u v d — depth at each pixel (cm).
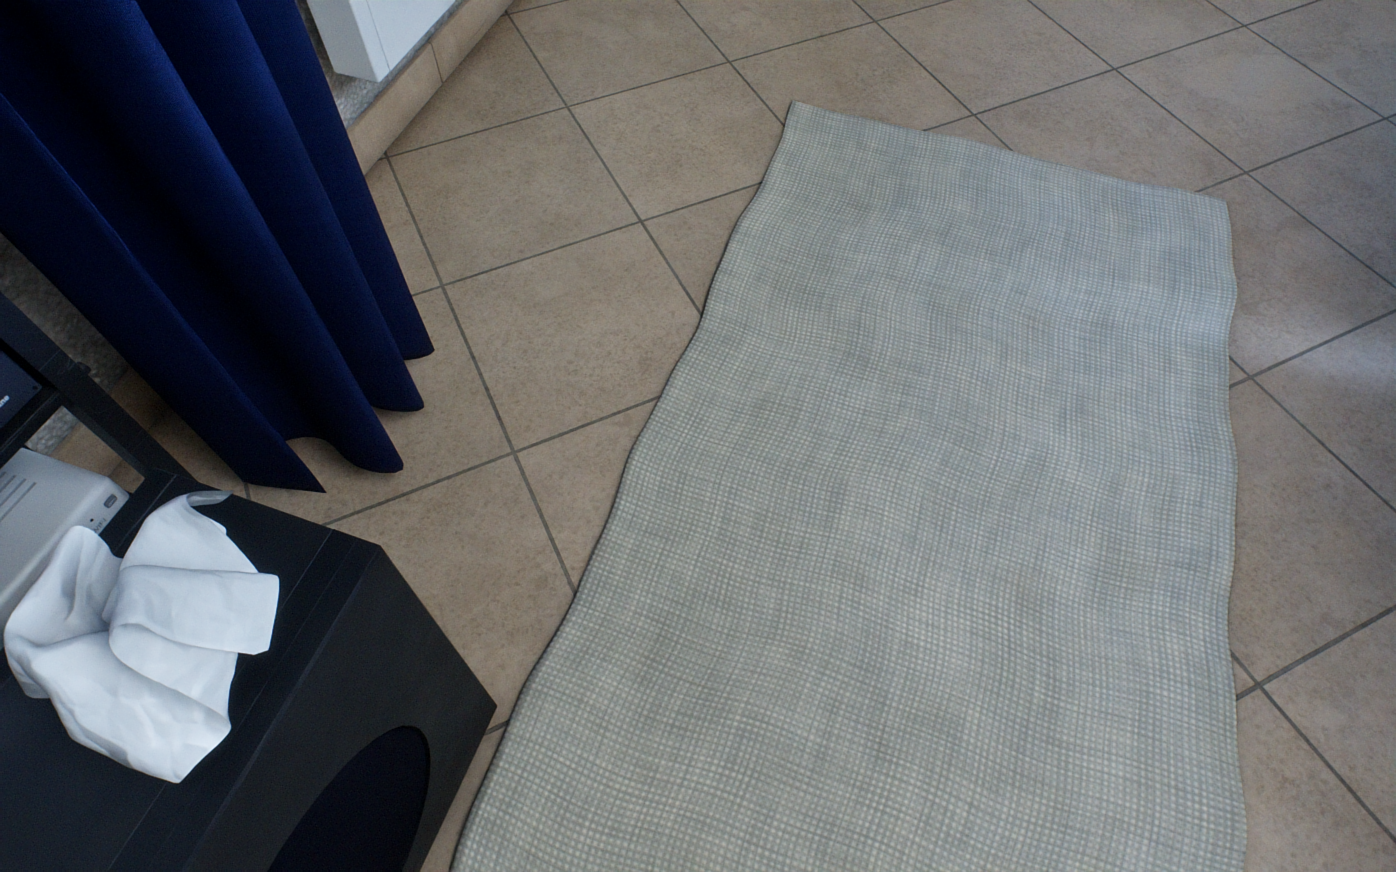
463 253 119.4
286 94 71.2
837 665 86.7
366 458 92.8
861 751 82.0
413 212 123.9
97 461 96.6
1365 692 86.1
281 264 67.0
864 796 79.8
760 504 97.1
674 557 93.3
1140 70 145.2
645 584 91.4
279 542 50.8
